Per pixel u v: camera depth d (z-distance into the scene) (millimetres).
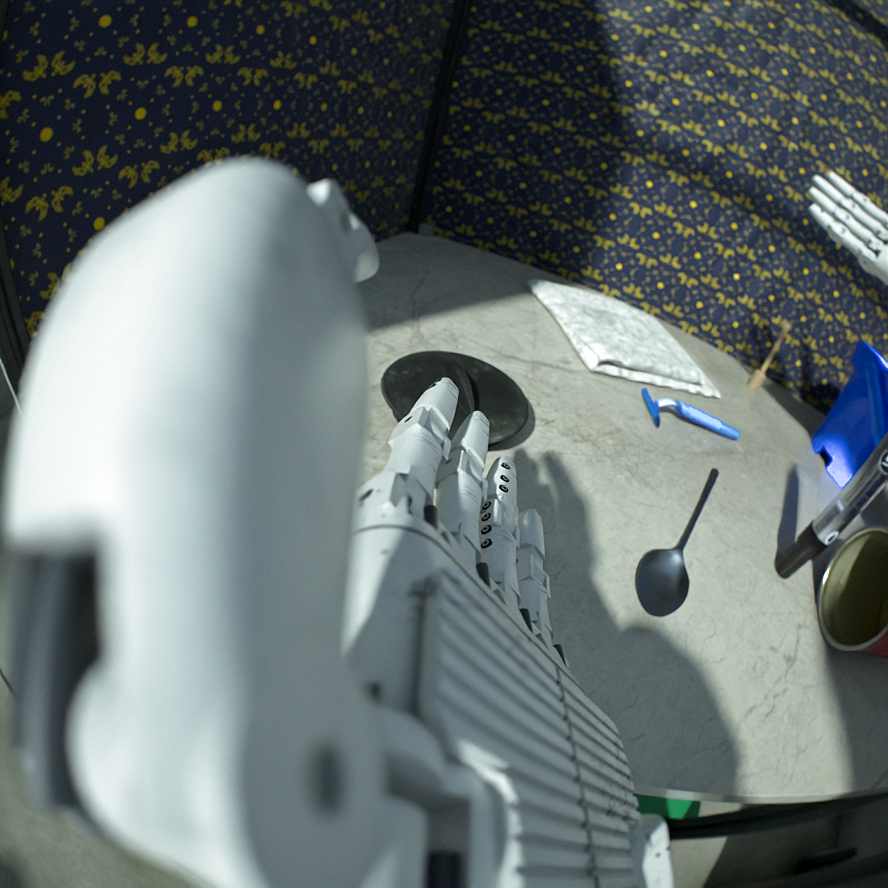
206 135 209
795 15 169
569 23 334
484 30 377
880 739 118
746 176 375
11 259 121
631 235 502
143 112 151
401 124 431
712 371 464
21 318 134
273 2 166
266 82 222
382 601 52
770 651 180
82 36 75
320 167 348
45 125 96
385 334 347
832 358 449
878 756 108
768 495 295
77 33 71
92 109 117
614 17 305
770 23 203
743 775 123
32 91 74
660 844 349
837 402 359
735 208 410
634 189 460
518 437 280
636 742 141
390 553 61
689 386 389
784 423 418
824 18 141
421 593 55
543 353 379
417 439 112
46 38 57
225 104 205
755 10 200
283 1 172
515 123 462
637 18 293
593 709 71
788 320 460
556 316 429
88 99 110
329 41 243
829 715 142
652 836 362
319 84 273
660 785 124
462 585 56
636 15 290
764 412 422
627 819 50
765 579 223
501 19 359
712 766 129
